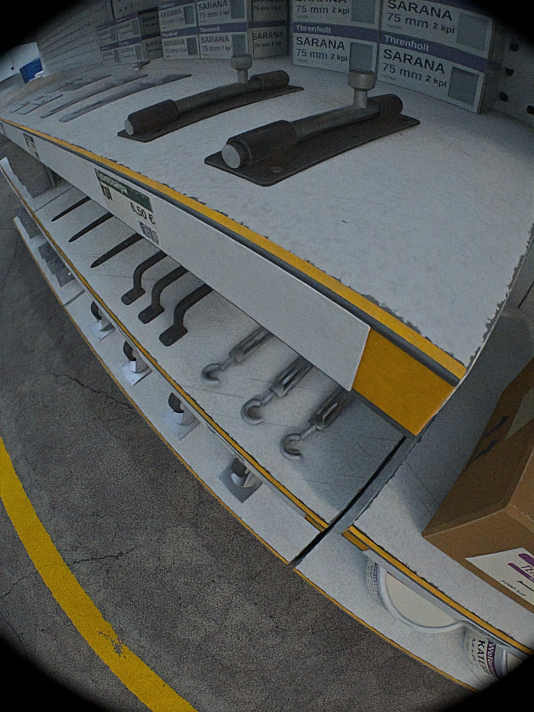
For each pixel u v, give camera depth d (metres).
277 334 0.134
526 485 0.152
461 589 0.227
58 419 0.953
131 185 0.145
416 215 0.122
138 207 0.154
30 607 0.601
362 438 0.402
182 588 0.693
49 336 1.144
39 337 1.144
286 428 0.413
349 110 0.164
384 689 0.509
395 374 0.098
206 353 0.477
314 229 0.116
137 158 0.162
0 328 1.182
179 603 0.669
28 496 0.802
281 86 0.235
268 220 0.120
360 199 0.128
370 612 0.538
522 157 0.177
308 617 0.650
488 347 0.374
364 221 0.119
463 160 0.159
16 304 1.257
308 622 0.642
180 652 0.588
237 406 0.431
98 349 0.918
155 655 0.577
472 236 0.116
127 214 0.172
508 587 0.197
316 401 0.432
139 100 0.252
